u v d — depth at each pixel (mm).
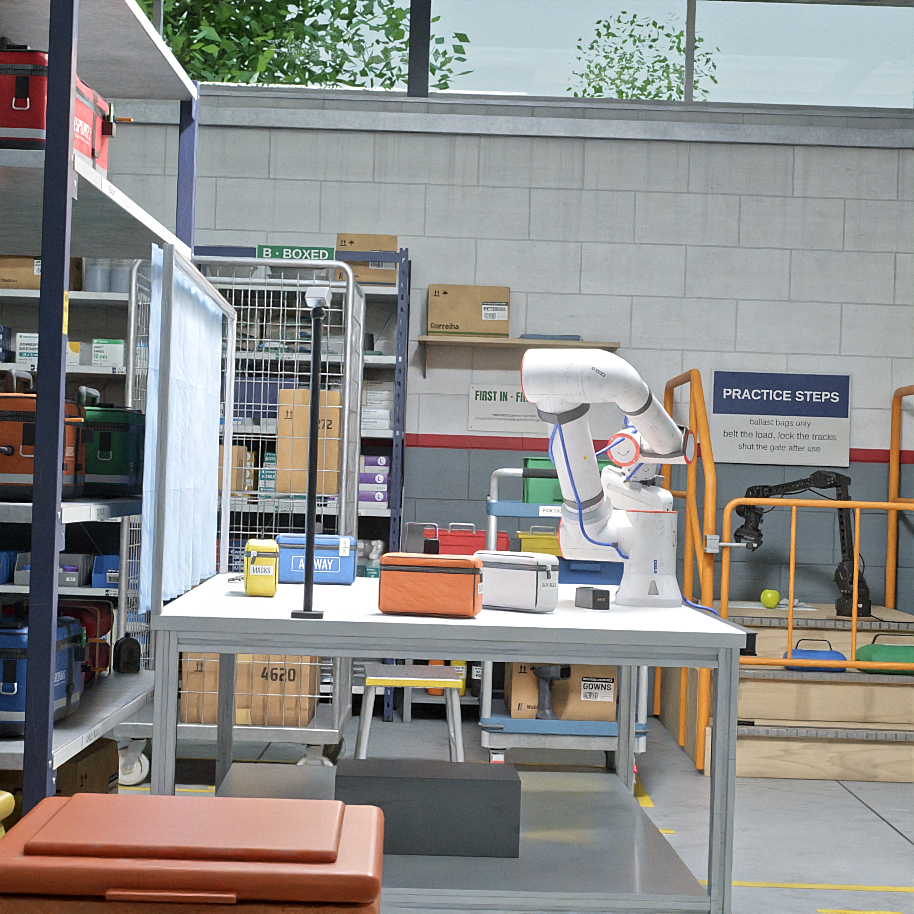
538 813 4609
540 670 6393
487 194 8586
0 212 3935
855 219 8581
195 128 4746
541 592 4062
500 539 8100
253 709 6239
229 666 5200
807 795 6527
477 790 4056
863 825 5980
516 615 4004
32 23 3964
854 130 8533
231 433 5233
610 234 8583
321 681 8228
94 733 3686
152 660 6845
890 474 8504
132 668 4658
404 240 8585
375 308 8583
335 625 3712
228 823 1701
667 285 8581
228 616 3712
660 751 7477
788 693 7168
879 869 5294
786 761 6887
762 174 8583
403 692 8571
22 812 3275
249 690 6239
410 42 8621
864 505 6880
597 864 4019
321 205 8587
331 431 6552
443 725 8037
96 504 3647
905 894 4977
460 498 8576
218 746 5197
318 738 6192
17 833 1676
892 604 8490
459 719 6321
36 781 3275
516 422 8573
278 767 5186
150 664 6846
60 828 1651
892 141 8532
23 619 3580
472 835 4056
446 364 8581
